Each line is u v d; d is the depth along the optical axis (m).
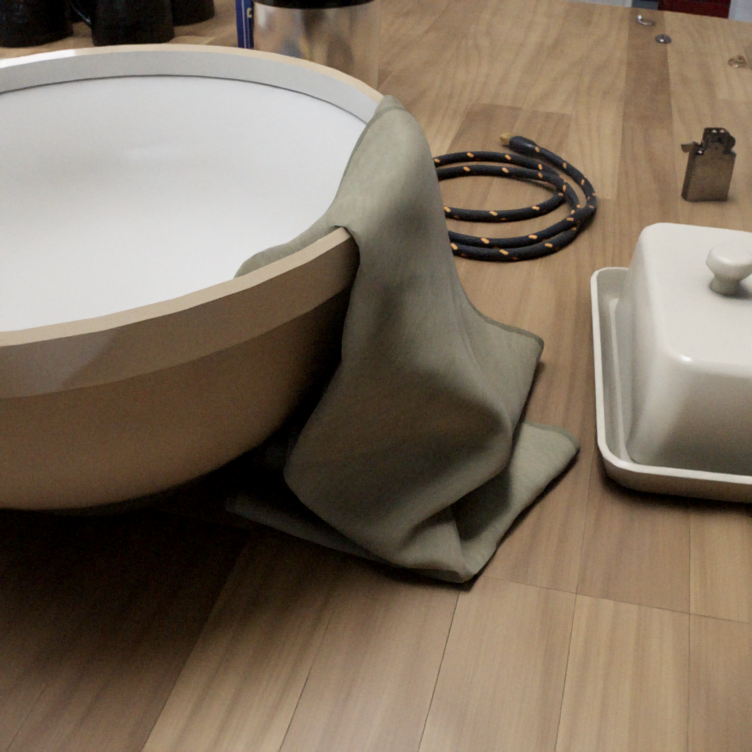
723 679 0.316
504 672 0.322
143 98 0.473
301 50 0.691
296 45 0.689
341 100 0.422
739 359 0.371
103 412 0.273
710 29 1.047
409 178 0.321
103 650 0.329
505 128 0.752
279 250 0.342
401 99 0.809
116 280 0.486
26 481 0.292
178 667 0.323
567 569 0.361
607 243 0.586
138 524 0.382
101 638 0.333
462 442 0.359
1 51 0.908
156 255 0.489
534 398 0.452
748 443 0.382
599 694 0.313
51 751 0.294
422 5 1.102
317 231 0.306
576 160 0.698
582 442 0.425
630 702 0.310
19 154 0.468
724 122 0.779
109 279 0.486
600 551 0.369
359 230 0.288
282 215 0.463
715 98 0.832
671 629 0.336
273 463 0.408
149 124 0.478
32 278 0.474
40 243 0.480
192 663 0.325
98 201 0.489
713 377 0.369
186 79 0.470
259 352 0.291
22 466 0.285
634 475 0.383
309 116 0.438
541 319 0.511
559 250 0.577
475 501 0.383
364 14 0.690
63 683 0.316
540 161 0.695
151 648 0.330
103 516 0.385
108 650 0.329
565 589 0.353
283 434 0.423
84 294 0.482
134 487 0.313
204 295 0.258
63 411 0.267
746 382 0.368
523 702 0.311
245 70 0.457
